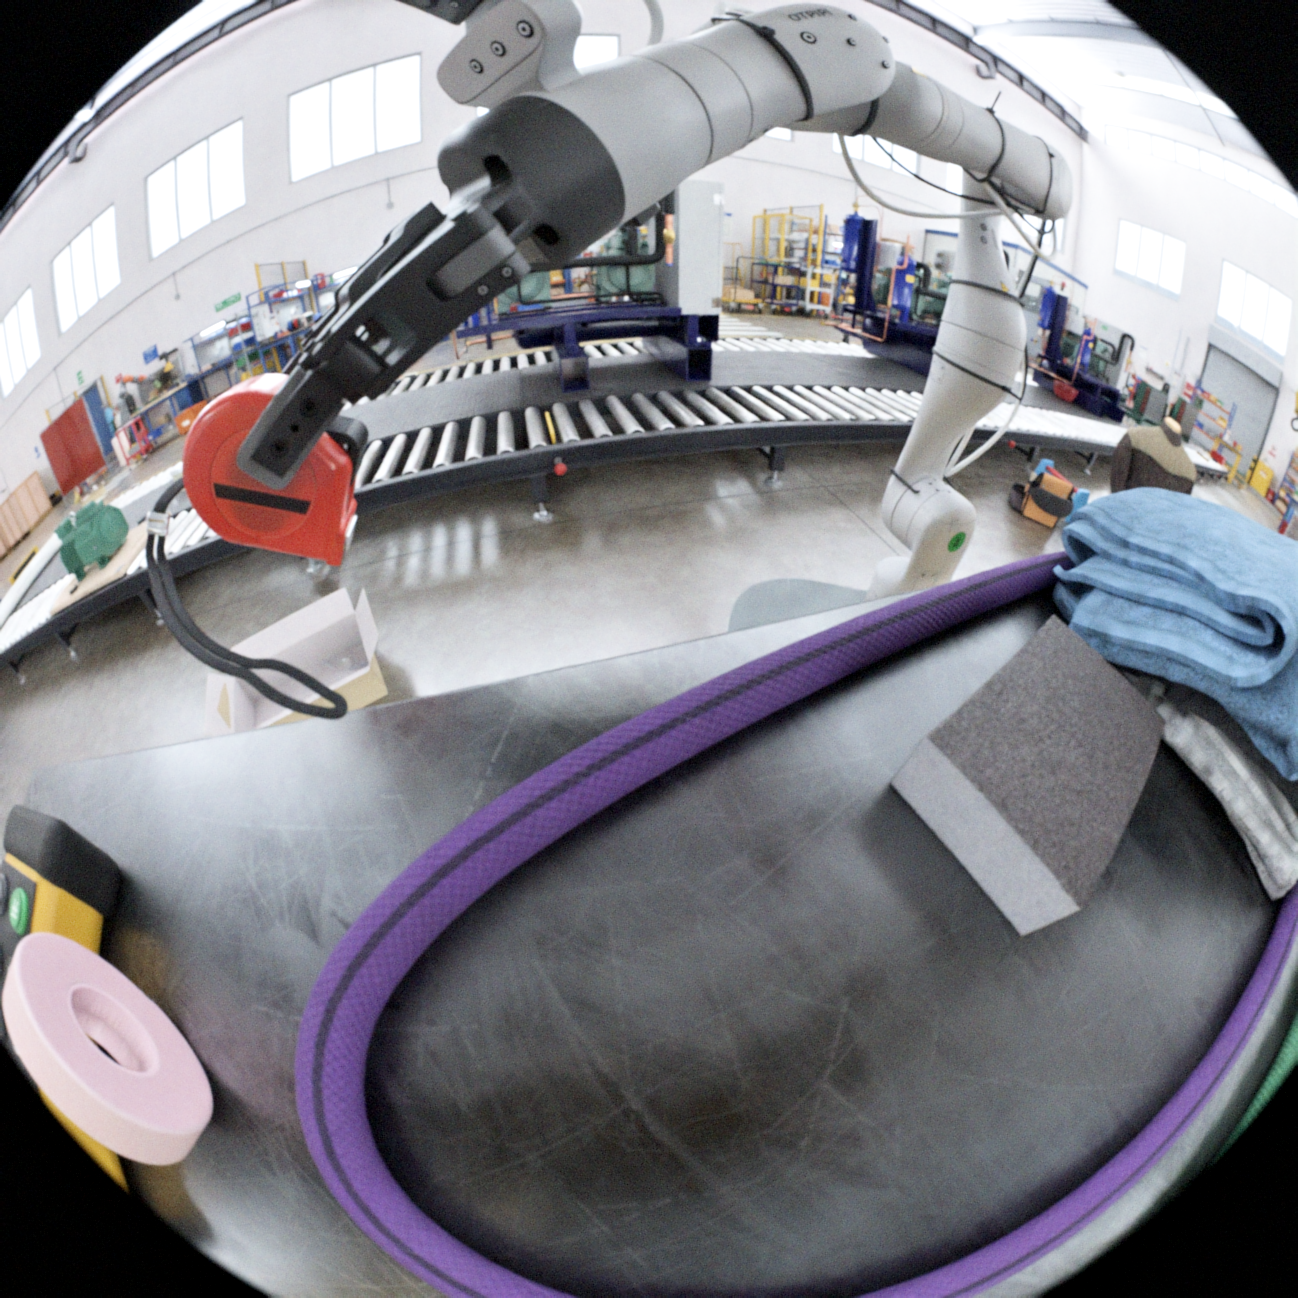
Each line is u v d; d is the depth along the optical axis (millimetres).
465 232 81
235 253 4436
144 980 58
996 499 1818
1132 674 144
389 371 103
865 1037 78
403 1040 75
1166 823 98
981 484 1924
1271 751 62
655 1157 59
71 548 957
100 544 1037
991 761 103
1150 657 119
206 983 69
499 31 53
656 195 131
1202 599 101
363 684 989
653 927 103
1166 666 111
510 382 2122
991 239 268
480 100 93
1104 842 80
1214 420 4152
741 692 136
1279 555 71
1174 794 106
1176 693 115
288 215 4475
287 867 105
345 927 96
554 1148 59
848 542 1498
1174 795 105
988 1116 51
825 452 2056
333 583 1386
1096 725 107
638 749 123
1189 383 6130
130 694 987
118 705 945
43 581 1219
